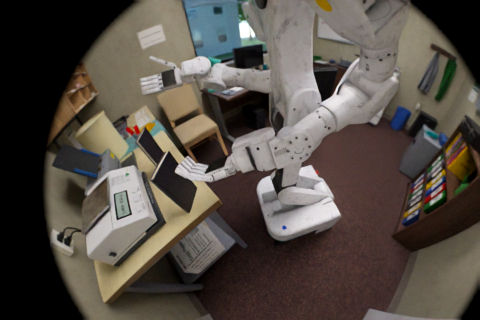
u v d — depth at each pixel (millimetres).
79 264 270
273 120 582
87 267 305
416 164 1381
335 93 331
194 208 482
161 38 917
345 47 2073
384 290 909
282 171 691
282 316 886
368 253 1109
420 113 1723
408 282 830
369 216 1310
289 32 248
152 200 466
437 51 936
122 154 699
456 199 538
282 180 742
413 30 1023
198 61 425
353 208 1372
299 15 209
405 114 1894
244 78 487
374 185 1521
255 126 2092
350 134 2090
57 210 258
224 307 925
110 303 281
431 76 1273
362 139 2018
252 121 2061
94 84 677
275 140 317
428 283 620
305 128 334
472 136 465
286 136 317
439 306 404
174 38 1015
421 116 1707
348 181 1568
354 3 90
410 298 687
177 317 609
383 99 276
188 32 1067
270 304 941
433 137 1158
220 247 943
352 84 315
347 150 1871
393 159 1764
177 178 409
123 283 316
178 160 634
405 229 993
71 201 379
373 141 1993
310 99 364
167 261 1027
